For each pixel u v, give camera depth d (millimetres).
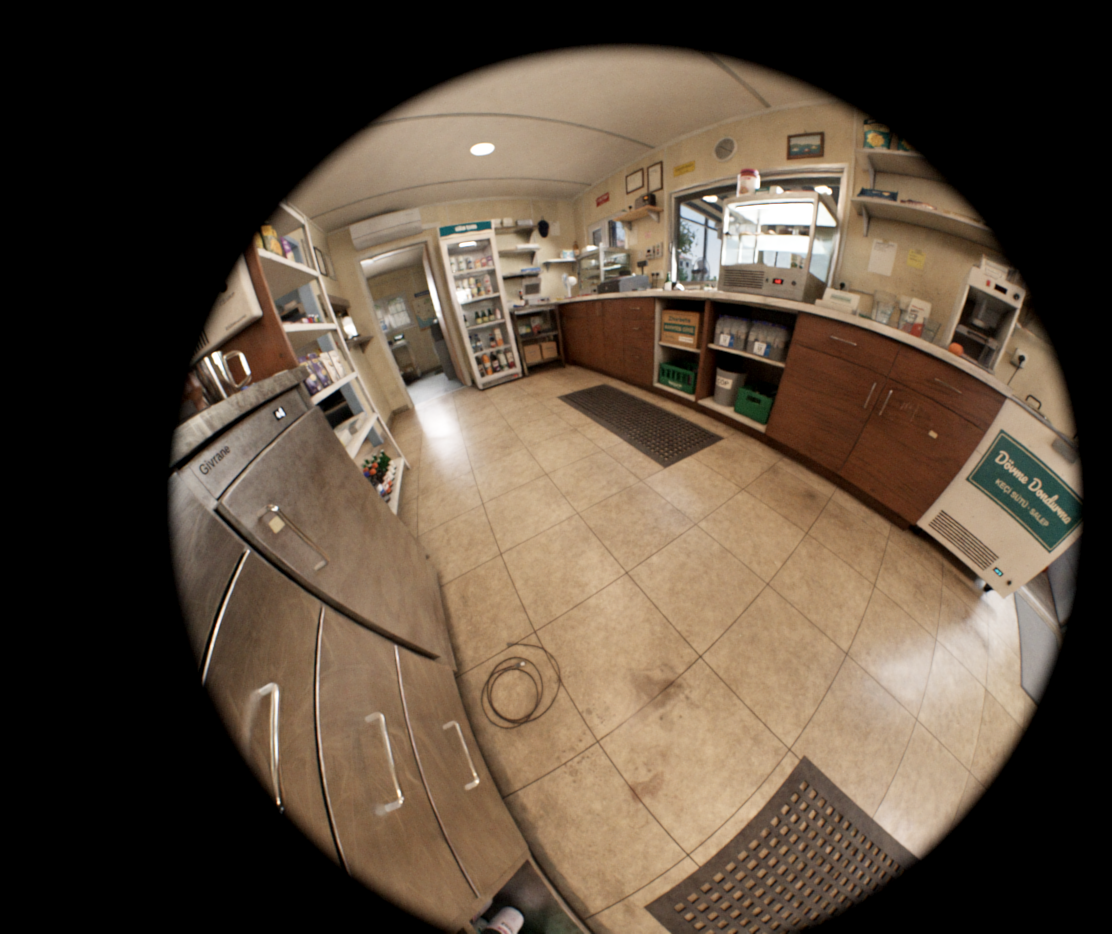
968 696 347
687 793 419
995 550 512
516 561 963
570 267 2798
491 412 2152
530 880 203
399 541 627
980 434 472
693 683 634
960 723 300
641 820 375
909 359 631
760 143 644
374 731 206
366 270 2177
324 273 936
